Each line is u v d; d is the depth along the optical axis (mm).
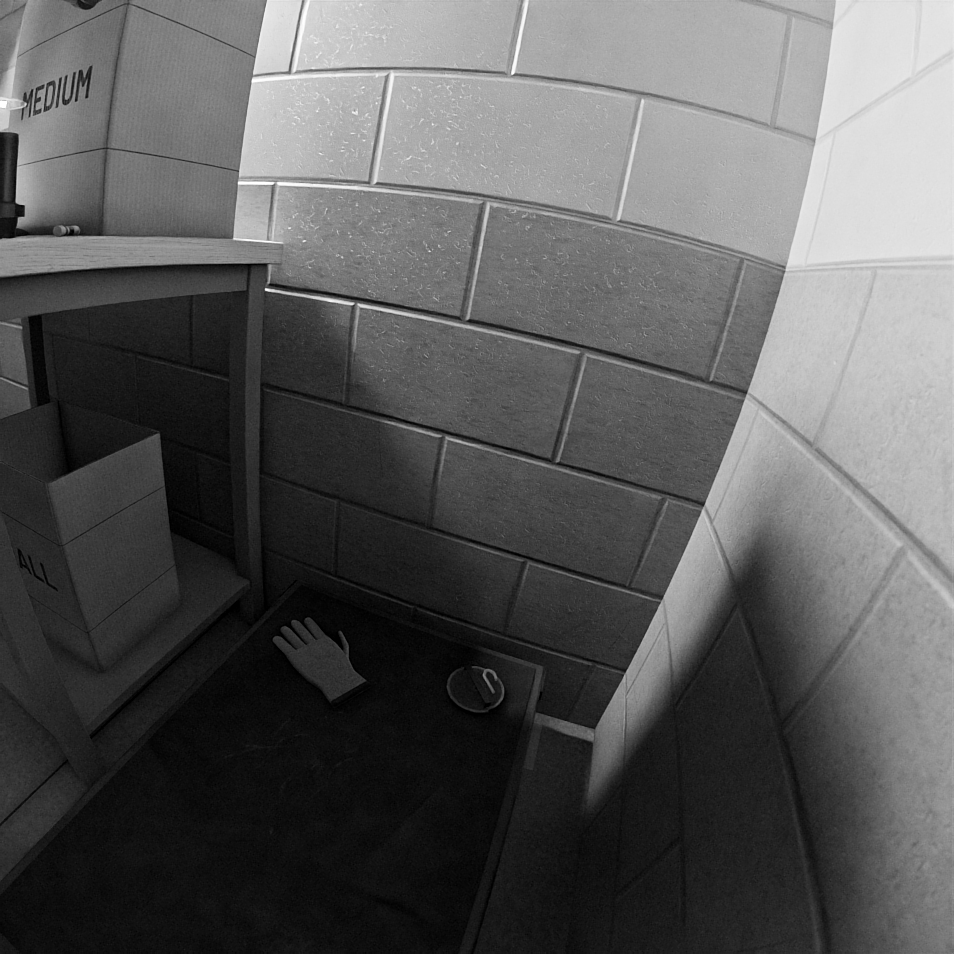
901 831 173
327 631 917
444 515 925
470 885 521
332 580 1076
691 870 376
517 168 669
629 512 816
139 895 404
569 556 880
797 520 441
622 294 695
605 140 617
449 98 652
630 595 872
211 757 616
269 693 753
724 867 327
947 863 132
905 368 302
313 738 693
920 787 176
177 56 471
